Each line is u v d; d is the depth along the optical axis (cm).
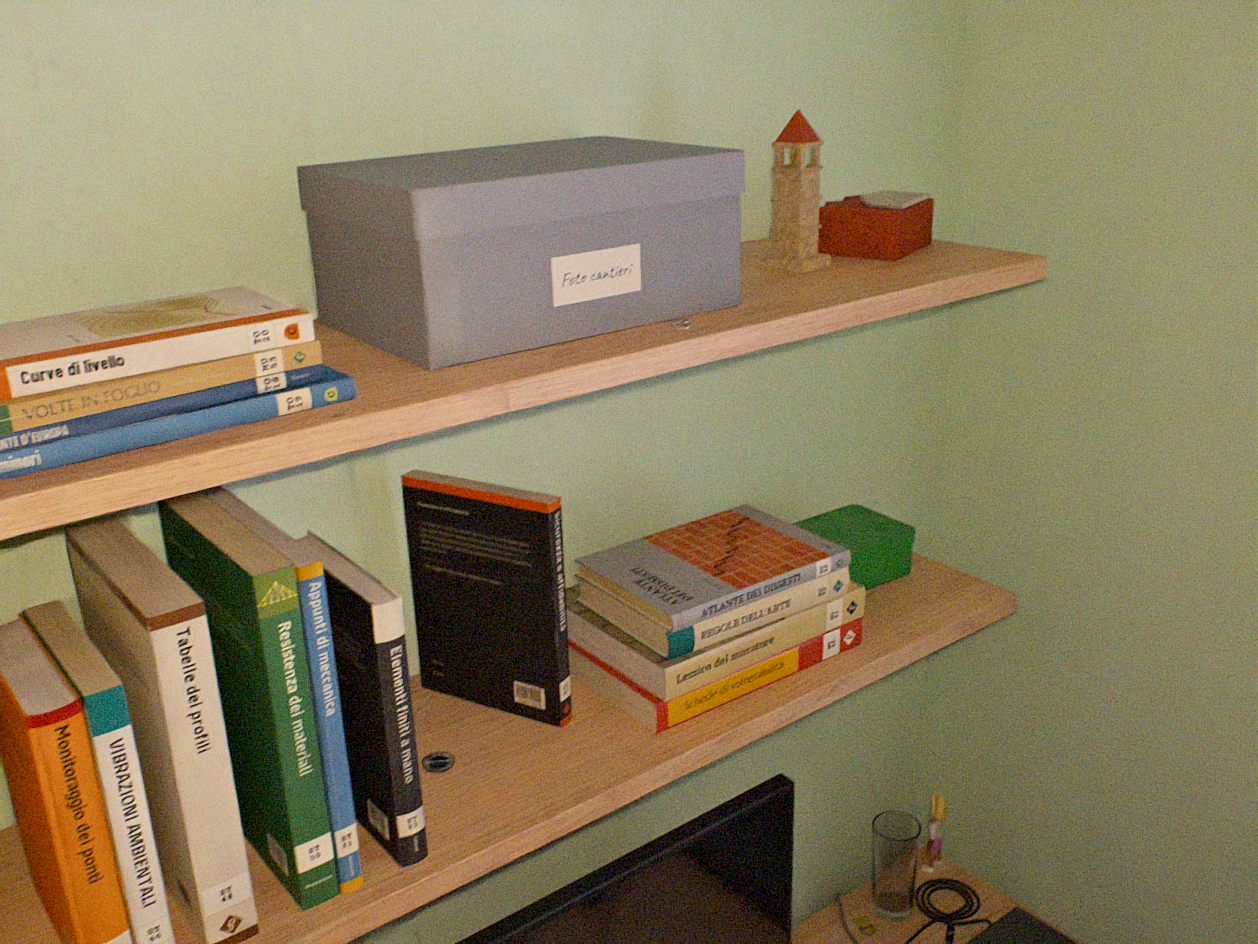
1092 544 162.3
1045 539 168.1
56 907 91.0
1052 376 161.0
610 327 105.0
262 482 114.8
